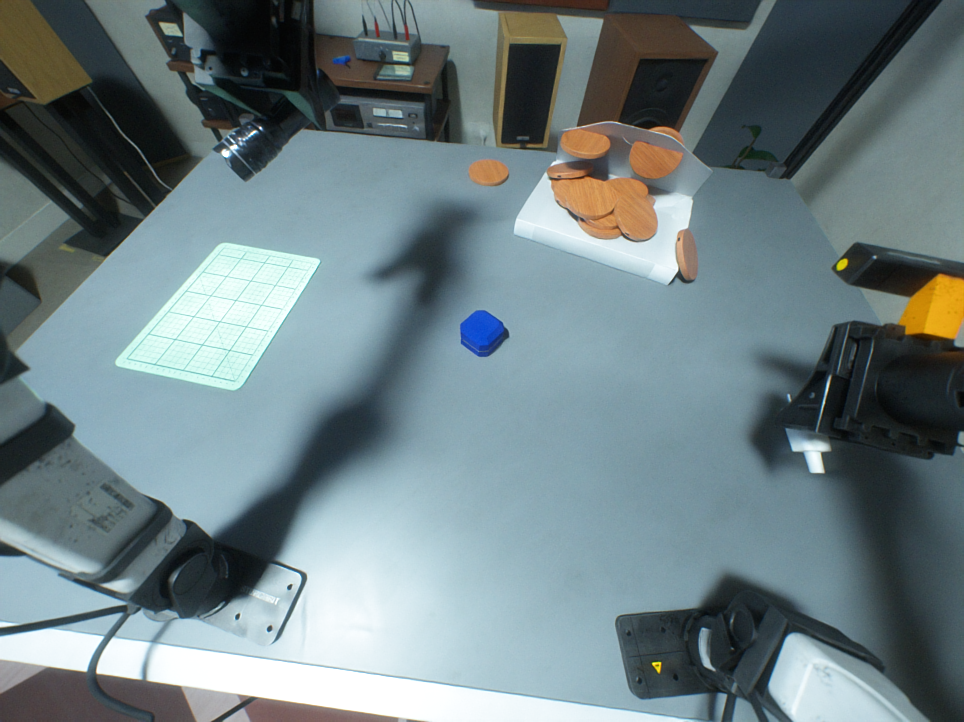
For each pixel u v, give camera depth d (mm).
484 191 813
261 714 865
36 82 1145
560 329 607
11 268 1621
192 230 711
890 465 497
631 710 358
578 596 403
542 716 352
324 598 395
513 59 924
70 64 1209
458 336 592
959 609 408
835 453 504
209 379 532
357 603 393
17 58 1095
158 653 368
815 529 449
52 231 1756
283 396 524
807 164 1433
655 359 580
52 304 1519
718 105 1602
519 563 419
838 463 496
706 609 393
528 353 579
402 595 399
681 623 385
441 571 412
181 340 568
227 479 459
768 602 293
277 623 374
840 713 221
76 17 1564
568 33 1471
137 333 575
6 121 1330
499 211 776
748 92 1496
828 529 450
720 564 425
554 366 567
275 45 277
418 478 467
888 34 655
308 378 541
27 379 526
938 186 987
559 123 1768
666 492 468
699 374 568
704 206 809
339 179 820
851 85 723
